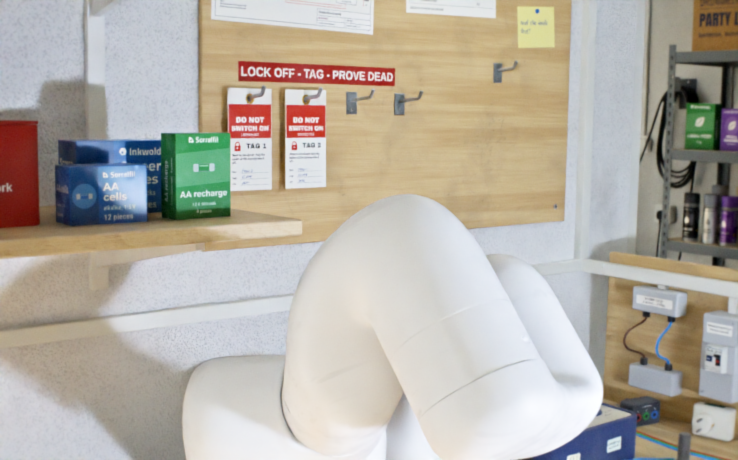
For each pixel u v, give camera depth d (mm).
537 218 1871
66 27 1281
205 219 1136
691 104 3984
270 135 1461
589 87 1916
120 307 1373
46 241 961
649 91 4618
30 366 1300
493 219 1798
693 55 3912
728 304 1724
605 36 1958
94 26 1292
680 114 4492
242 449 716
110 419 1381
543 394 563
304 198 1533
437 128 1689
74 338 1319
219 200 1156
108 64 1323
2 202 1026
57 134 1290
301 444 722
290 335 635
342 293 610
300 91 1486
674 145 4530
